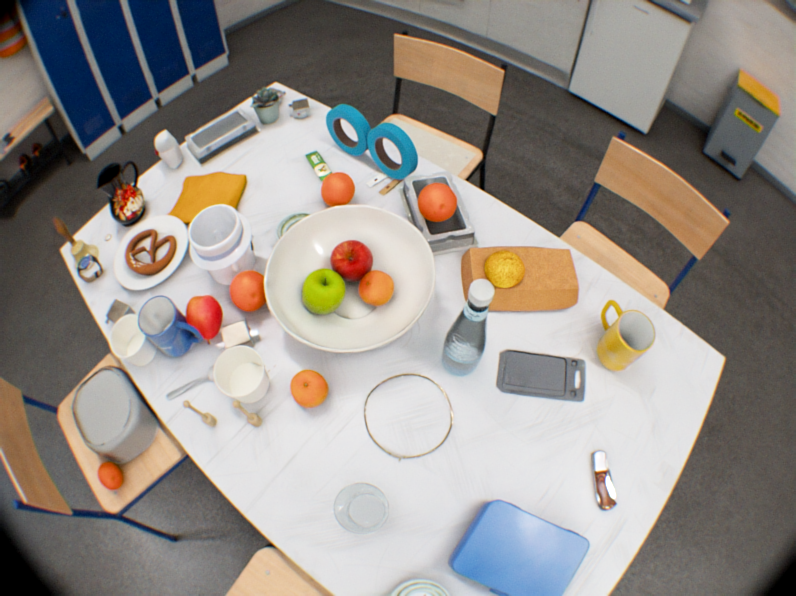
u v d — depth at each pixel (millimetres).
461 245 876
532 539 530
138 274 823
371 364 746
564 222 1882
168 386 704
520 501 620
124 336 724
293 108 1078
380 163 963
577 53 2219
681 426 675
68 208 1915
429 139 1473
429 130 1502
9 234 1822
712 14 1767
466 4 2405
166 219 888
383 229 824
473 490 632
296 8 3116
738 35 1727
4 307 1556
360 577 550
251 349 685
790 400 1382
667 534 1148
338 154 1020
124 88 2042
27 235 1815
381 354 757
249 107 1134
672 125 2380
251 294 745
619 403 707
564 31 2123
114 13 1652
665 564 1083
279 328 777
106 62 1820
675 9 1529
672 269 1763
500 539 533
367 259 770
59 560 961
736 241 1875
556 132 2226
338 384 725
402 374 735
